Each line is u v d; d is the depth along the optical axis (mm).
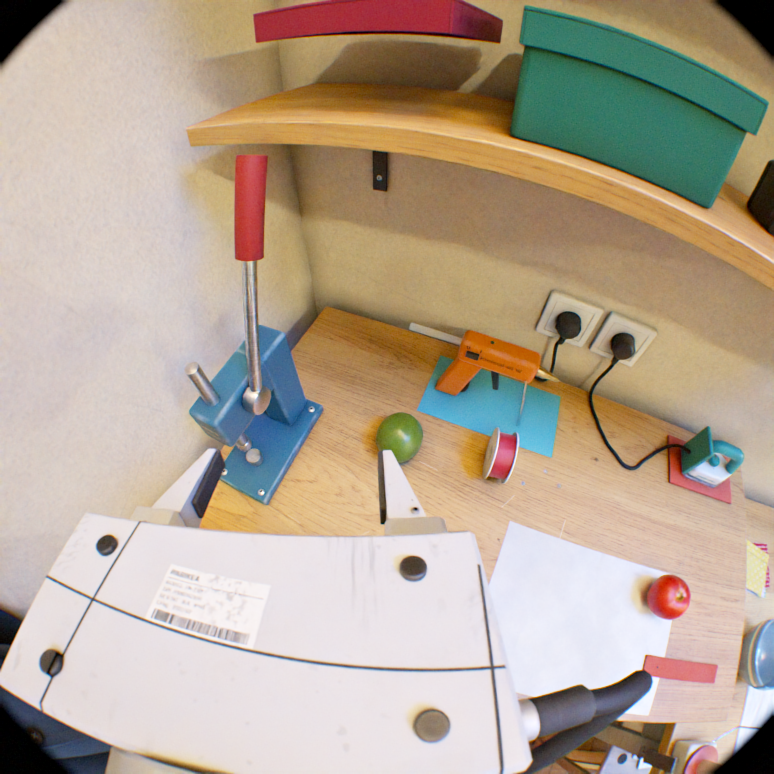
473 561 71
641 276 384
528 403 541
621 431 512
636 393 535
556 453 491
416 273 549
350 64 317
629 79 124
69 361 251
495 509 443
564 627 346
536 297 490
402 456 446
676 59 99
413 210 461
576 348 527
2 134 113
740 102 94
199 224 354
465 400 543
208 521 422
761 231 162
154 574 61
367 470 475
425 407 535
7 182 136
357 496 453
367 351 600
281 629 55
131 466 364
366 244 541
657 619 334
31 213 168
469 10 143
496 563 401
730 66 147
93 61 145
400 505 108
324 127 203
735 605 320
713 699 241
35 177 157
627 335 450
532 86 153
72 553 60
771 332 320
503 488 461
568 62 133
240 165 219
